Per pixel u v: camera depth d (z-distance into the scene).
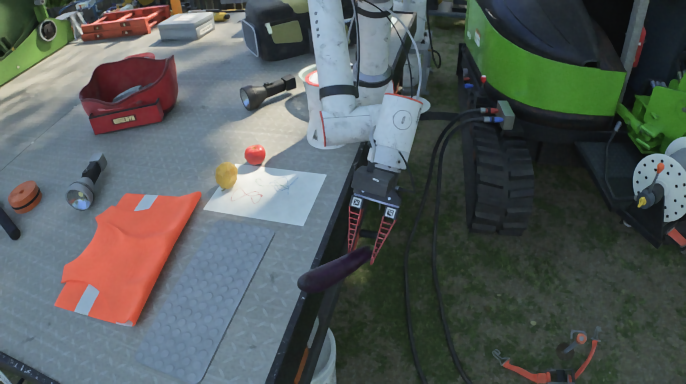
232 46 2.058
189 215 1.046
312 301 0.898
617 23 2.353
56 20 2.406
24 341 0.752
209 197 1.133
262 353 0.766
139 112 1.418
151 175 1.226
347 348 1.786
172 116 1.511
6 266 0.929
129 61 1.538
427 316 1.903
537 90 1.943
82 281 0.889
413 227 2.274
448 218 2.400
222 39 2.164
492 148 2.178
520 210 1.985
